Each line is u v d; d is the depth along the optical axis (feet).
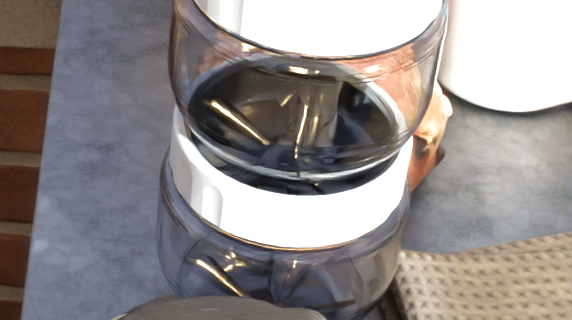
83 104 2.057
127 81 2.106
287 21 1.363
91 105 2.057
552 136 2.110
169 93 2.095
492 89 2.100
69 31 2.181
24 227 3.354
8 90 3.108
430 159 1.941
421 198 1.981
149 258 1.844
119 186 1.938
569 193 2.019
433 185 2.003
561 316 1.790
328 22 1.362
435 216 1.956
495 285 1.817
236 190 1.506
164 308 0.523
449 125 2.105
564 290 1.824
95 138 2.005
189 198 1.566
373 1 1.356
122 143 2.003
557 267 1.851
